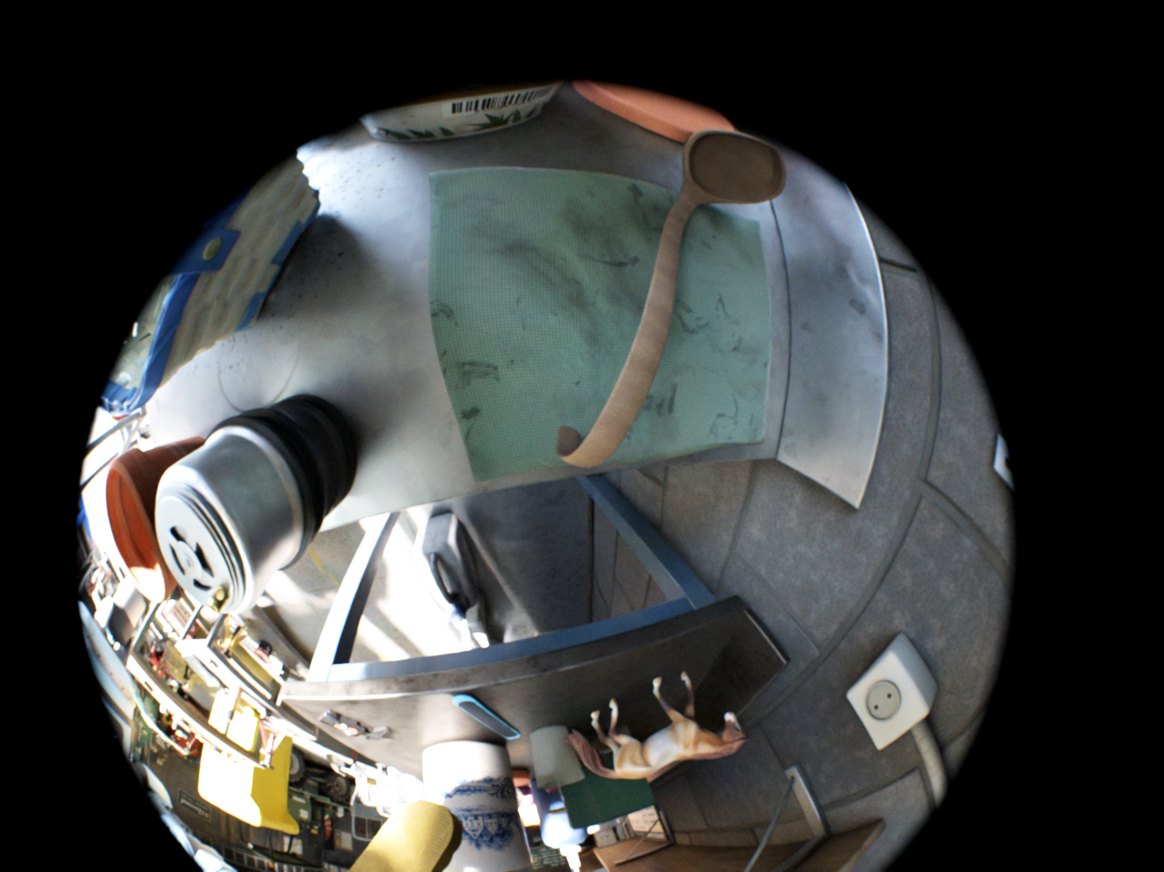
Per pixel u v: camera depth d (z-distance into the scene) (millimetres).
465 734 363
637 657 320
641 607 737
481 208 83
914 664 78
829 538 201
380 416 150
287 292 77
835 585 197
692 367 170
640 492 626
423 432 164
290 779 1882
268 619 1046
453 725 337
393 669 330
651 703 442
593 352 156
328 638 369
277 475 86
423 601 1326
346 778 3024
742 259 113
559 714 373
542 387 164
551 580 1121
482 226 92
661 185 74
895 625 117
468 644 872
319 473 113
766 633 291
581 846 1244
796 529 246
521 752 461
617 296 135
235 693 674
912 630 96
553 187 78
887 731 80
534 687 308
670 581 437
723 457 222
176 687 878
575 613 1267
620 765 297
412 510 833
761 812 255
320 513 124
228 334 58
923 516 85
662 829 652
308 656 1386
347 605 430
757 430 210
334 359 120
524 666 304
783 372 179
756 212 75
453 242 96
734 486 338
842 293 74
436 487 187
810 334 133
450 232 91
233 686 688
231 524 59
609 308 139
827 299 93
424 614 1375
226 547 59
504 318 134
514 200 83
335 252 75
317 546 1024
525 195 81
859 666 157
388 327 120
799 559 247
